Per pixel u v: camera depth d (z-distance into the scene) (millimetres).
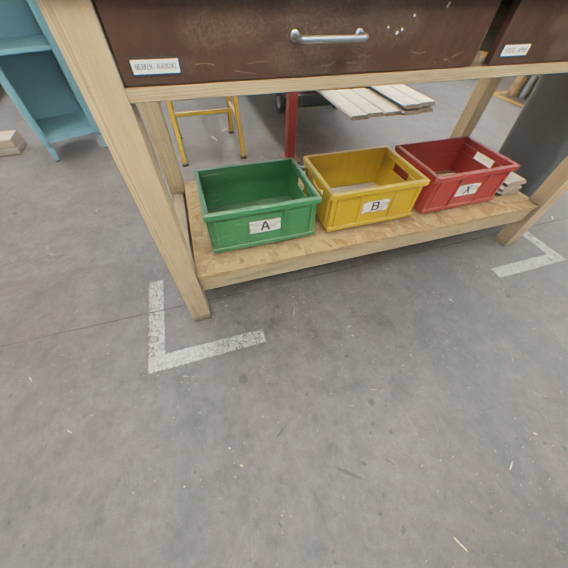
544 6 530
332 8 435
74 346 943
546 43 590
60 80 1801
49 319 1009
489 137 2193
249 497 690
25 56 1639
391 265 1233
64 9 353
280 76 486
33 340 953
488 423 815
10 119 2195
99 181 1629
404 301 1103
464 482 720
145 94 448
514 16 528
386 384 883
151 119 942
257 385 871
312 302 1089
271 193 1104
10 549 619
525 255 1298
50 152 1718
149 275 1160
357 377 896
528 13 531
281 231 926
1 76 1389
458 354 958
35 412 805
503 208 1132
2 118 2204
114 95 435
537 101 1210
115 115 456
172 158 1063
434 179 970
